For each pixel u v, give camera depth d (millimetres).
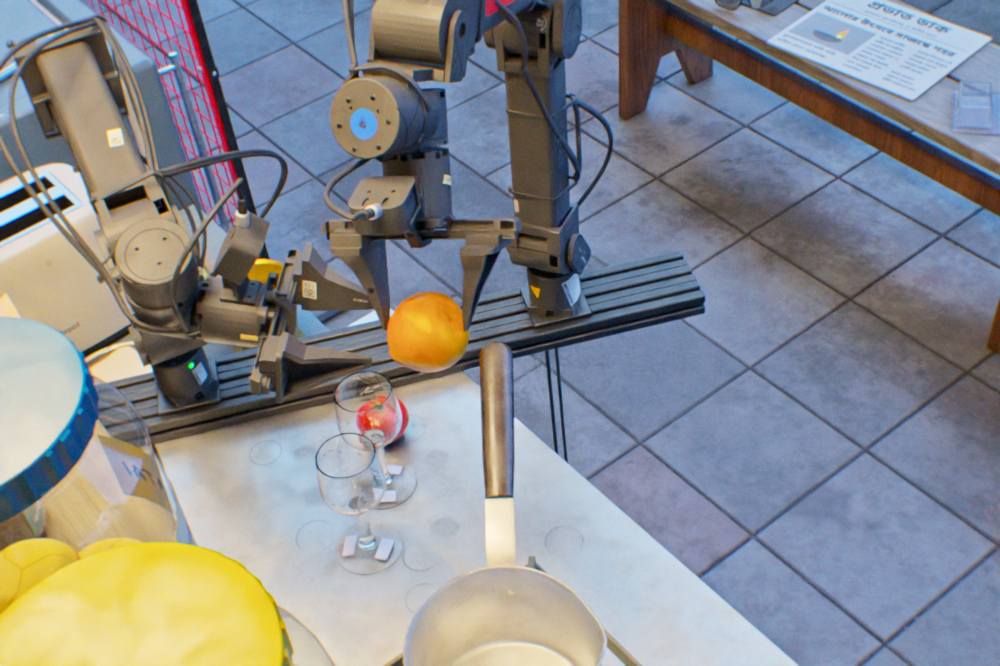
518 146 1357
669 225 2976
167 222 1067
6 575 619
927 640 2143
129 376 1592
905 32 2665
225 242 1082
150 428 1463
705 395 2584
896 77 2551
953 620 2166
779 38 2692
